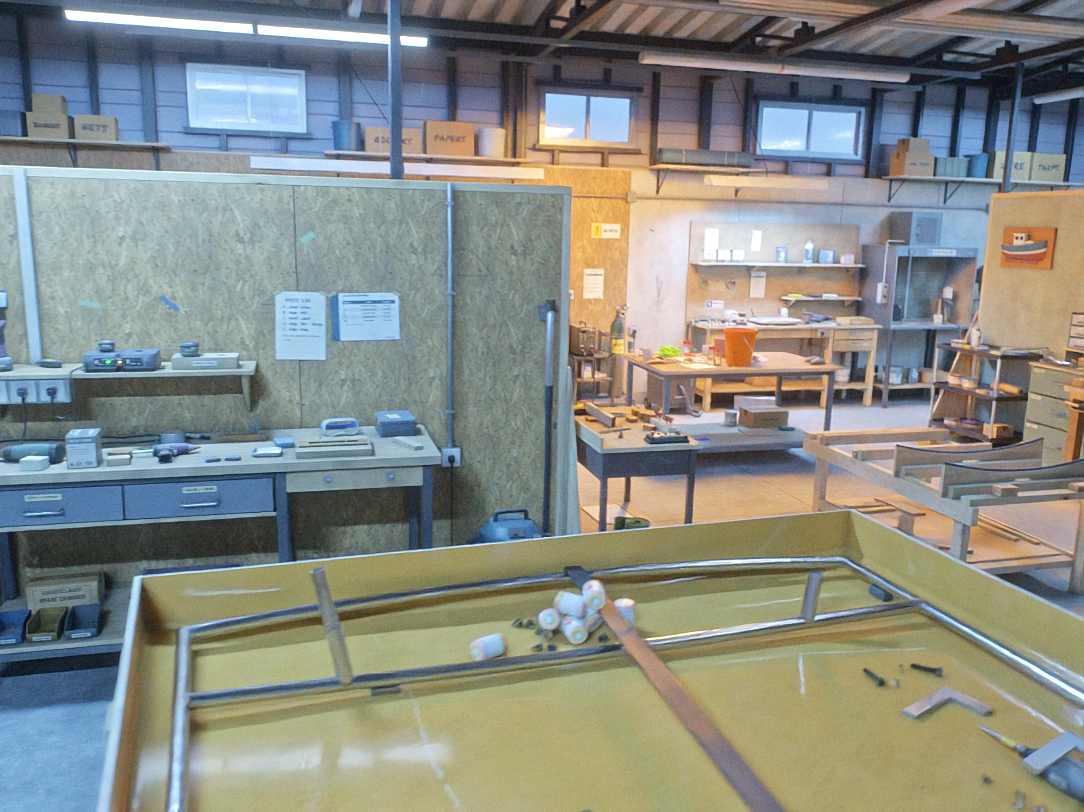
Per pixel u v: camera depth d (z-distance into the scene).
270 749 1.634
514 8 7.777
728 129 9.241
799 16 6.571
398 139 3.893
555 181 8.771
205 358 3.613
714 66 7.491
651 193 9.052
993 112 9.924
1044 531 5.608
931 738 1.736
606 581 2.435
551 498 4.386
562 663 1.985
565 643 2.121
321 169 7.528
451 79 8.338
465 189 3.986
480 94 8.518
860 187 9.659
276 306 3.869
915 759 1.670
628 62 8.832
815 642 2.133
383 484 3.568
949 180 9.758
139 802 1.458
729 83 9.147
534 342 4.208
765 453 7.447
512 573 2.338
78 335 3.687
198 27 6.428
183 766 1.479
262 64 7.892
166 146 7.585
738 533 2.544
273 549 4.073
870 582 2.463
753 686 1.933
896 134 9.775
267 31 6.536
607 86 8.735
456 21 8.011
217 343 3.837
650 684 1.937
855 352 9.984
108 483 3.296
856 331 9.361
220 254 3.771
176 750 1.518
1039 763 1.549
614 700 1.868
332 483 3.513
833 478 6.726
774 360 7.199
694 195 9.177
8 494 3.215
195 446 3.519
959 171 9.601
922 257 9.856
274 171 8.078
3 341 3.482
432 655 2.037
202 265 3.760
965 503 4.247
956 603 2.266
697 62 7.414
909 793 1.571
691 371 6.559
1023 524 5.737
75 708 3.334
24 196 3.519
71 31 7.538
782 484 6.534
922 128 9.829
